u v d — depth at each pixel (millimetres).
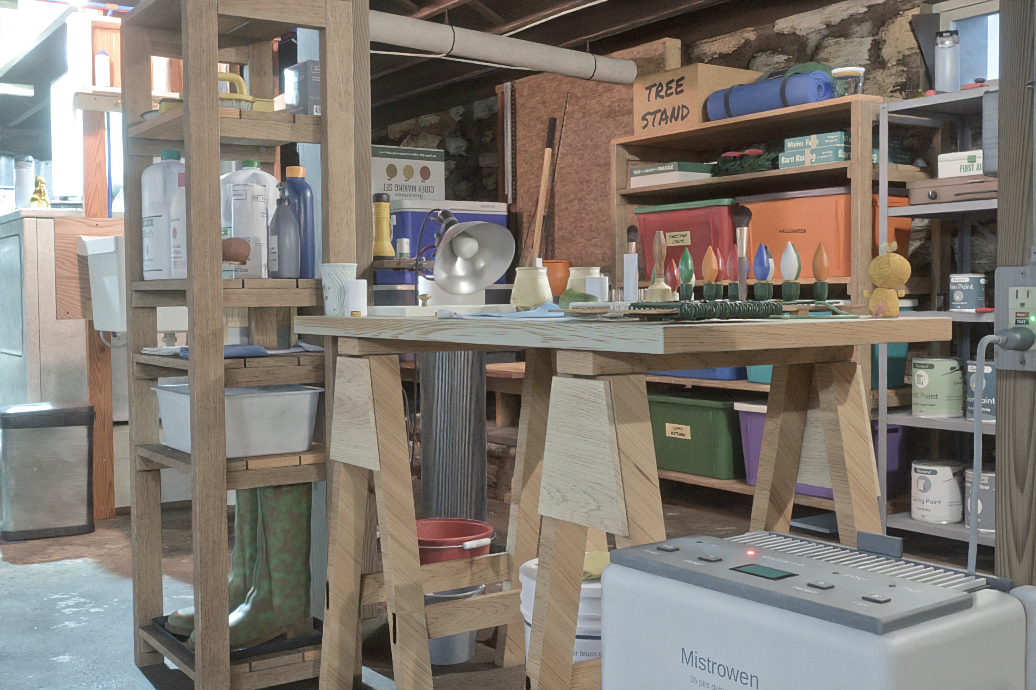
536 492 2713
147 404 2801
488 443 5049
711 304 1584
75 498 4373
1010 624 1137
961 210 3682
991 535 3660
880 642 1031
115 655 2906
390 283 5988
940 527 3790
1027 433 1321
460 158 7194
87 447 4393
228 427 2520
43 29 5025
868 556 1336
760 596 1143
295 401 2598
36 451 4292
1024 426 1324
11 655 2914
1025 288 1259
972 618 1106
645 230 4991
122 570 3812
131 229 2768
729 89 4567
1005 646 1133
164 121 2515
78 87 4480
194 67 2375
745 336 1586
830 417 1917
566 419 1729
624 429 1655
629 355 1701
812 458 2037
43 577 3726
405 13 4955
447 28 4665
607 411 1648
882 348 3948
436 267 2772
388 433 2283
